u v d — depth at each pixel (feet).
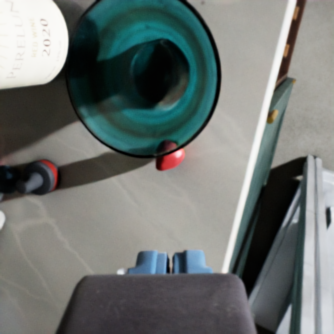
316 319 1.575
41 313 1.554
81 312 0.209
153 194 1.246
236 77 1.067
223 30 1.048
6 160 1.421
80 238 1.392
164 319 0.201
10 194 1.455
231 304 0.211
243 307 0.210
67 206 1.377
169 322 0.199
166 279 0.235
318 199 2.793
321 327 1.504
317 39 3.683
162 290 0.225
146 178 1.240
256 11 1.008
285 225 3.763
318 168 3.535
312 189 2.957
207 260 1.237
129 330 0.195
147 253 0.450
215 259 1.227
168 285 0.230
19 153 1.392
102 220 1.340
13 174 1.372
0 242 1.535
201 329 0.193
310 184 3.053
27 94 1.318
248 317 0.204
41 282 1.512
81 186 1.335
